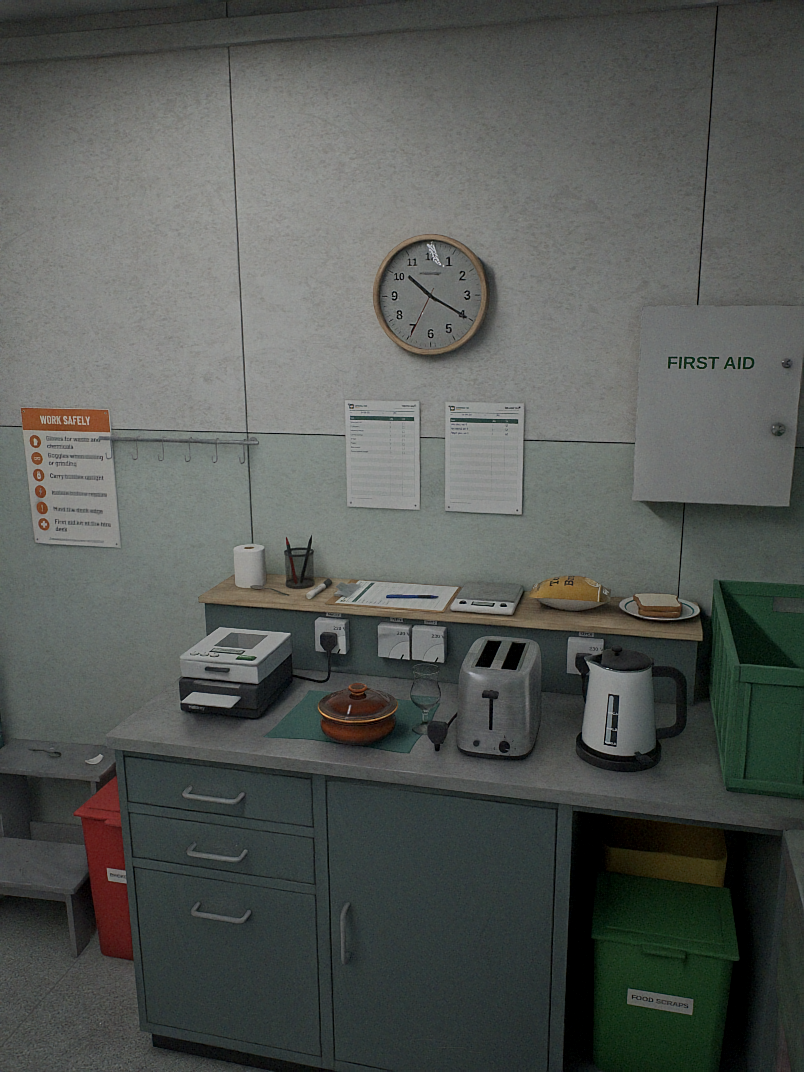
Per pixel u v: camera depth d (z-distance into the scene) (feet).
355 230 7.830
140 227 8.302
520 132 7.323
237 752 6.554
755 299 7.184
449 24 7.182
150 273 8.382
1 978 8.529
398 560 8.439
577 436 7.773
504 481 7.995
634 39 6.970
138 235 8.325
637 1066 6.850
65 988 8.397
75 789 9.999
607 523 7.883
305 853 6.691
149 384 8.645
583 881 8.709
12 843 9.244
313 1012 7.014
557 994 6.443
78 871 8.772
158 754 6.809
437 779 6.206
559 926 6.313
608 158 7.209
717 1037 6.628
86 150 8.258
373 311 7.955
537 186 7.386
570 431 7.778
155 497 8.912
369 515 8.406
